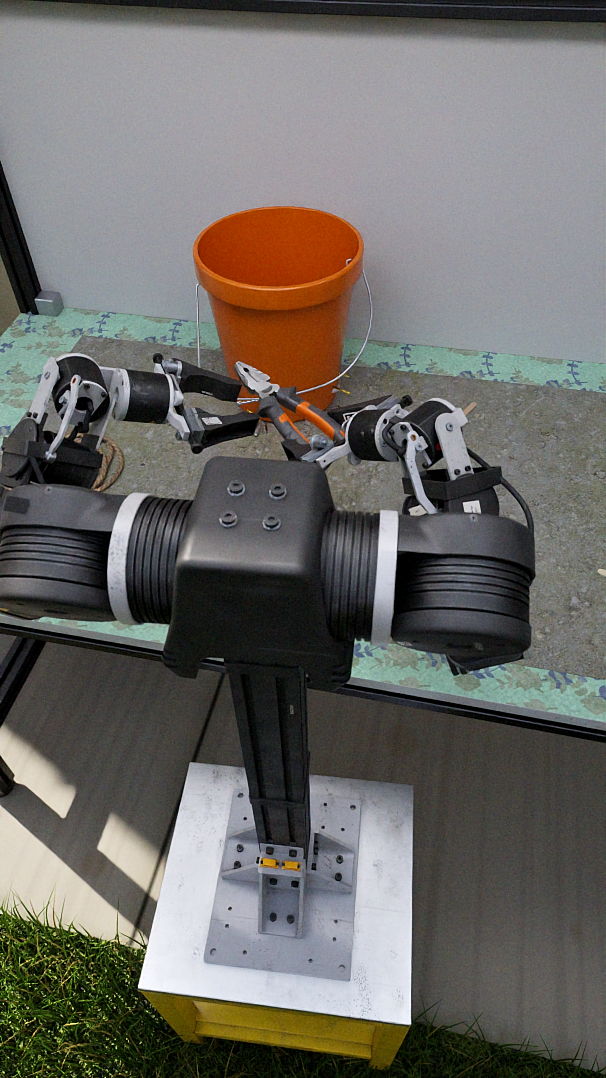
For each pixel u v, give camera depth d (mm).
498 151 1137
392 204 1230
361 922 1033
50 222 1391
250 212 1196
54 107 1233
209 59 1129
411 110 1121
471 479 700
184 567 484
